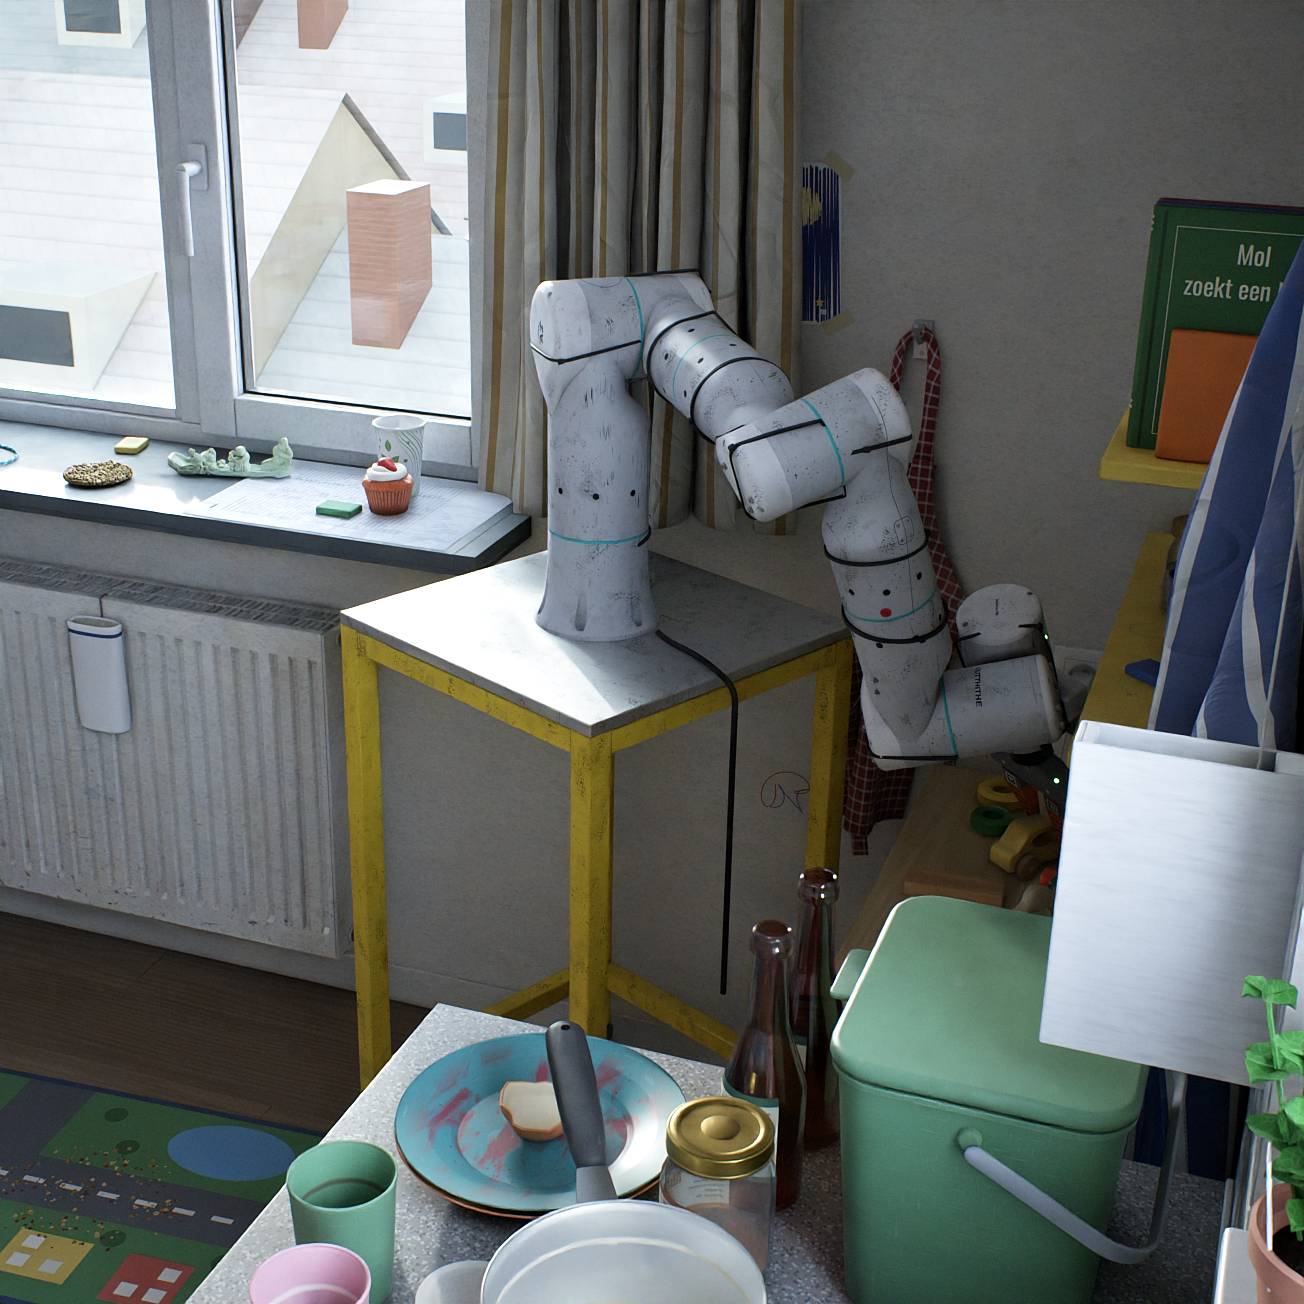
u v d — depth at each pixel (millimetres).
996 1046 1144
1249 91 2243
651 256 2447
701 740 2810
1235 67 2239
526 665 2243
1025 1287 1153
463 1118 1376
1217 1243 1284
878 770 2610
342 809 2965
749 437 1914
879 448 1925
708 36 2373
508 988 3097
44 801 3132
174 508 2774
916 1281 1181
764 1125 1214
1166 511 2451
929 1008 1181
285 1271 1132
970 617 2176
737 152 2349
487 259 2563
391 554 2646
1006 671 2115
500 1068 1421
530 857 2991
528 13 2370
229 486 2876
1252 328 1689
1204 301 1695
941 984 1206
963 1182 1137
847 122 2418
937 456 2532
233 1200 2694
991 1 2307
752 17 2372
